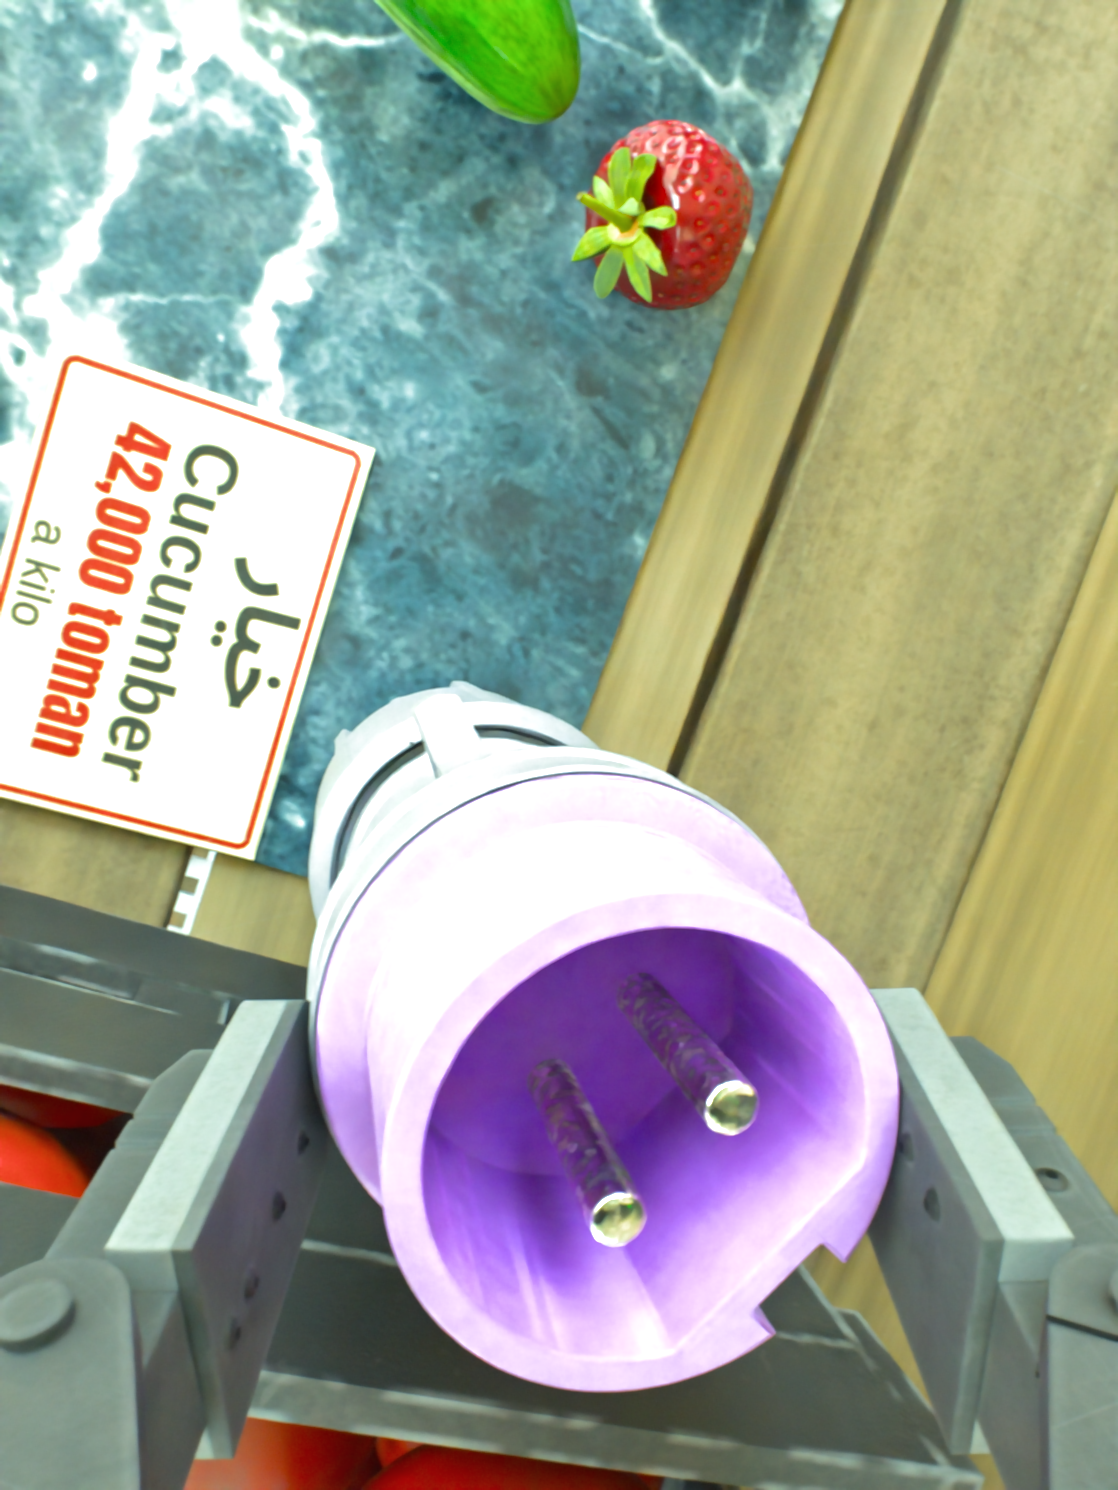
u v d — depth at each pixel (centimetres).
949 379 25.6
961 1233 7.4
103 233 20.8
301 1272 12.9
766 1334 8.8
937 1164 7.9
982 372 25.8
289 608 22.5
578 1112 9.9
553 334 23.1
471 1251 9.0
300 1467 14.8
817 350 24.7
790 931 8.2
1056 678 26.6
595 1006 11.2
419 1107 7.8
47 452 20.9
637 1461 12.3
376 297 22.1
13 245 20.4
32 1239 11.7
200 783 22.6
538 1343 8.3
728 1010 11.5
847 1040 8.7
